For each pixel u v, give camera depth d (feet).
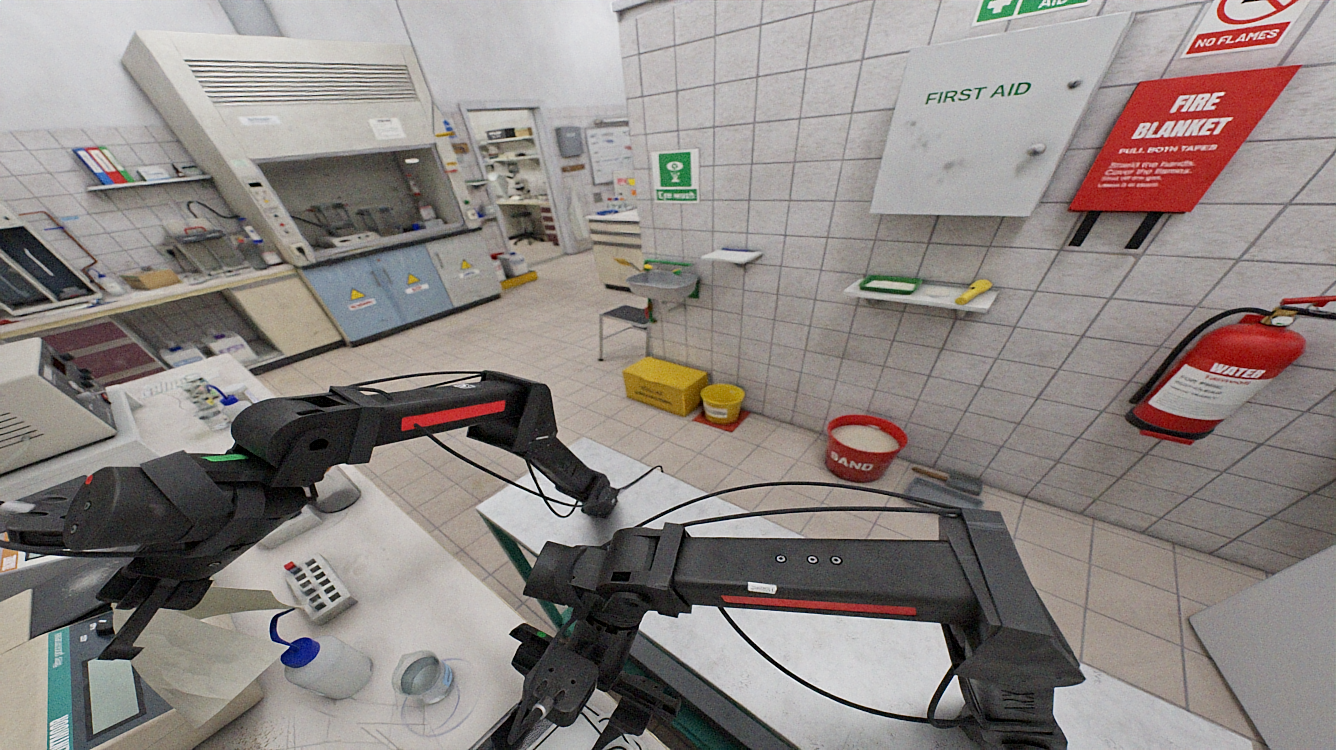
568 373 9.499
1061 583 4.463
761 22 4.173
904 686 1.732
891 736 1.598
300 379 10.493
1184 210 3.176
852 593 0.930
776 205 5.146
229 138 8.471
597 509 2.585
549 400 1.744
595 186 18.793
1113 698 1.637
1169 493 4.477
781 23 4.081
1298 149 2.844
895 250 4.661
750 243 5.652
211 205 10.571
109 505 0.826
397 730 1.709
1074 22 2.795
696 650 1.923
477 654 1.939
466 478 6.753
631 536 1.229
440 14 12.376
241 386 4.062
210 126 8.229
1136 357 3.981
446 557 2.422
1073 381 4.395
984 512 0.965
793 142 4.630
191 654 1.278
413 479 6.844
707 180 5.486
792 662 1.846
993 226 4.037
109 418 3.429
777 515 5.565
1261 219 3.099
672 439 7.133
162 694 1.338
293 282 10.559
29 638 1.807
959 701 1.672
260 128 8.730
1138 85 2.968
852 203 4.640
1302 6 2.550
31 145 8.458
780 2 3.993
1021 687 1.075
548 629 4.531
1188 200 3.137
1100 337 4.051
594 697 1.748
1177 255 3.449
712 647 1.928
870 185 4.437
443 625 2.074
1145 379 4.037
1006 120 3.245
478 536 5.711
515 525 2.655
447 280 12.883
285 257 10.399
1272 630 3.316
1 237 8.134
